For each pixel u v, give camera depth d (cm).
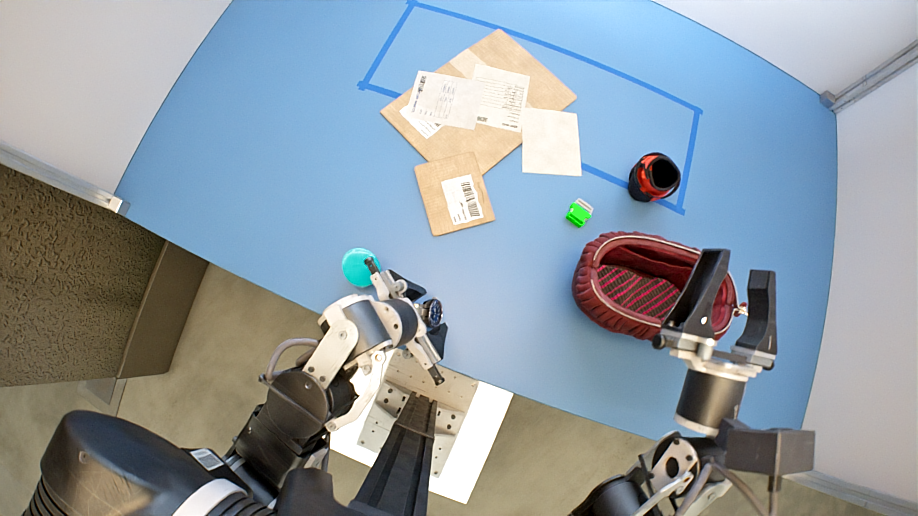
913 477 31.8
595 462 125.8
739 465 23.2
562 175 65.9
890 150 53.1
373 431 83.1
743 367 28.8
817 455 51.1
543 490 123.9
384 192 64.8
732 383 28.2
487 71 68.8
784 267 63.5
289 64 69.6
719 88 70.7
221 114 67.5
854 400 48.2
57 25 39.5
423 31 71.2
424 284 62.0
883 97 56.0
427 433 54.4
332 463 124.6
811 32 59.8
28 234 62.3
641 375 59.7
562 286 62.3
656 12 74.1
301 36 70.9
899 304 45.0
